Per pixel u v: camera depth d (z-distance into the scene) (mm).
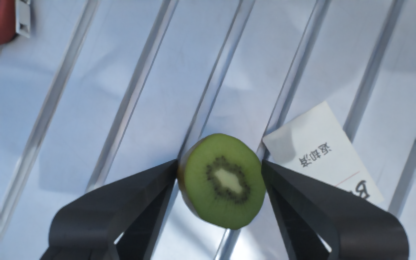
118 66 168
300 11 170
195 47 169
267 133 181
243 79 169
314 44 170
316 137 168
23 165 171
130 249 101
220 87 169
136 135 168
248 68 169
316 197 83
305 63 171
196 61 169
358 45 170
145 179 105
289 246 102
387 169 169
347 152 168
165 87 168
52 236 71
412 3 171
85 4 170
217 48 169
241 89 169
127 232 107
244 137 168
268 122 169
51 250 70
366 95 173
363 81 182
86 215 72
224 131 168
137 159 168
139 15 169
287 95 181
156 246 167
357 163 168
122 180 102
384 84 170
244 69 169
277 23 170
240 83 169
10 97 167
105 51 168
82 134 167
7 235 166
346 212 71
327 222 70
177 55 169
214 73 181
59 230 71
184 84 169
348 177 168
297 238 102
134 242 103
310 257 95
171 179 133
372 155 169
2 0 150
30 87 168
